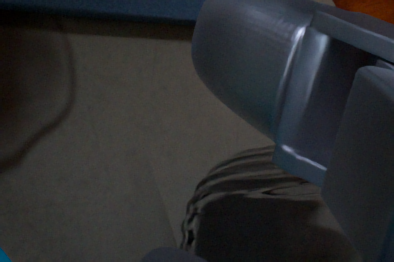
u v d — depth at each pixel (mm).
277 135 107
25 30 197
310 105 105
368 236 77
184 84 237
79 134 203
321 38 102
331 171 90
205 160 236
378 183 77
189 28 244
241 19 113
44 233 189
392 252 72
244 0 116
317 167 103
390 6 296
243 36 112
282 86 105
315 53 103
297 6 111
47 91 199
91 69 211
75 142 202
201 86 242
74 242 195
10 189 185
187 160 230
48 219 190
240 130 251
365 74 86
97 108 210
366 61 109
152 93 226
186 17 236
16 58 194
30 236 186
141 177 216
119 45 221
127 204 210
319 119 107
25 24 198
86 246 197
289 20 107
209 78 120
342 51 105
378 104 81
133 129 217
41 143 194
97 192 203
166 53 234
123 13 217
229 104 116
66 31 208
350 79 108
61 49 205
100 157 207
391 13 298
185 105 235
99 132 208
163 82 230
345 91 108
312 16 103
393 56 93
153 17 226
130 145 215
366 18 108
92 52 213
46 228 189
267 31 108
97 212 202
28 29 198
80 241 196
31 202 188
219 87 117
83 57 210
